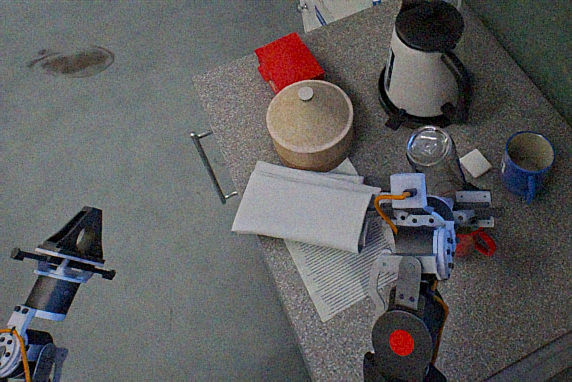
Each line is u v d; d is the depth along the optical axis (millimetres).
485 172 1198
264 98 1317
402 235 741
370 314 1061
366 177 1204
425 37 1116
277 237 1110
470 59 1359
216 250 2071
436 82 1168
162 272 2039
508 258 1108
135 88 2457
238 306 1968
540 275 1091
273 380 1851
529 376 1004
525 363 1012
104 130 2352
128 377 1875
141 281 2026
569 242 1122
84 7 2711
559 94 1249
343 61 1367
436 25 1129
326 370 1017
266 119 1176
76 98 2440
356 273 1100
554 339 1034
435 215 789
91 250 1021
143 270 2046
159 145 2306
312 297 1080
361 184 1143
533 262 1103
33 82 2491
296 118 1130
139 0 2726
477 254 1113
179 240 2096
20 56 2567
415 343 713
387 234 1138
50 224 2150
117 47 2579
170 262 2056
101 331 1949
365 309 1066
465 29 1408
